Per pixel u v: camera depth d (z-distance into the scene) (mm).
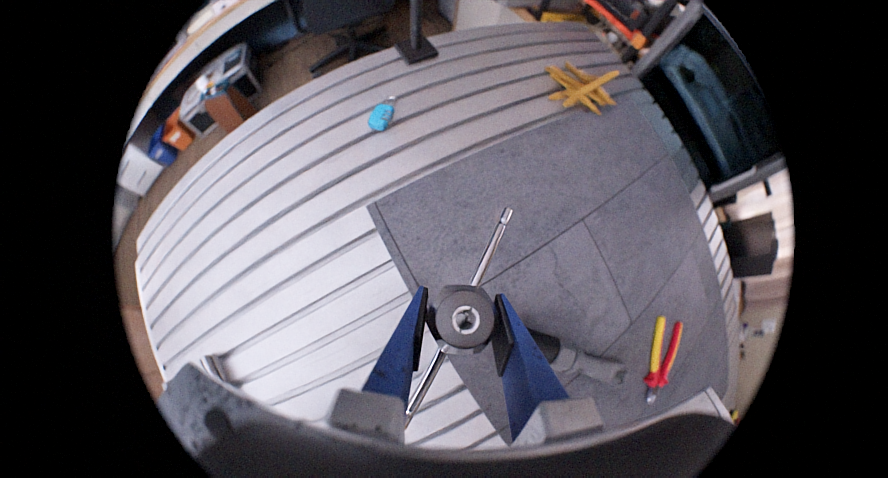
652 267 327
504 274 299
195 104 840
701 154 678
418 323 84
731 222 605
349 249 296
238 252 264
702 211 376
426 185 310
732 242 515
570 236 319
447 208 307
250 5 581
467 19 1141
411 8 263
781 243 349
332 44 1354
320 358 255
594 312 302
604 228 328
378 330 270
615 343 296
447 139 327
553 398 54
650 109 411
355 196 298
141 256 218
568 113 365
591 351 290
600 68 412
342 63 1319
